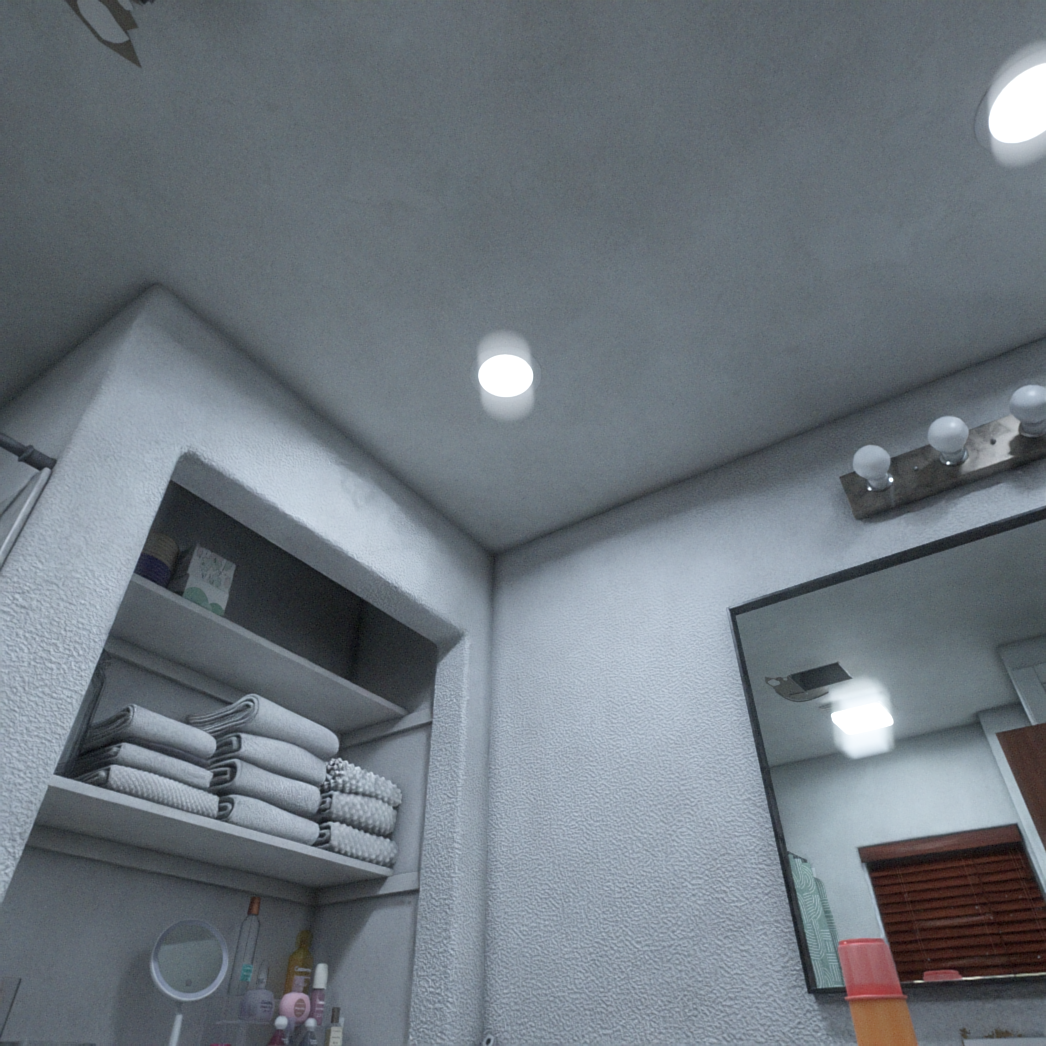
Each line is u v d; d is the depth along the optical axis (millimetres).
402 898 1836
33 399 1667
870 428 1831
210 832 1534
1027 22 1187
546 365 1754
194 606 1666
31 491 1192
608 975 1507
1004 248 1511
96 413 1326
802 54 1223
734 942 1407
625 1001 1463
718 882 1480
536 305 1618
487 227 1469
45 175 1381
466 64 1233
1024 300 1612
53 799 1350
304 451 1775
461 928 1654
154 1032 1543
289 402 1792
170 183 1394
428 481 2093
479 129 1317
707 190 1409
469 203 1428
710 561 1897
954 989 1190
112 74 1242
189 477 1547
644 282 1572
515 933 1670
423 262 1531
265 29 1190
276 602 2251
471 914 1698
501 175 1384
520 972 1616
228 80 1250
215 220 1455
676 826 1587
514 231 1476
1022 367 1685
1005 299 1610
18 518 1156
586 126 1314
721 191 1411
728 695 1677
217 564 1776
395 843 1932
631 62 1231
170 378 1500
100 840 1569
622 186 1402
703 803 1580
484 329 1669
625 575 2034
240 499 1607
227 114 1294
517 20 1182
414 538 2041
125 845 1608
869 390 1822
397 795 1983
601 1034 1456
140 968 1564
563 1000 1532
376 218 1453
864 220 1460
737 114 1298
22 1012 1367
